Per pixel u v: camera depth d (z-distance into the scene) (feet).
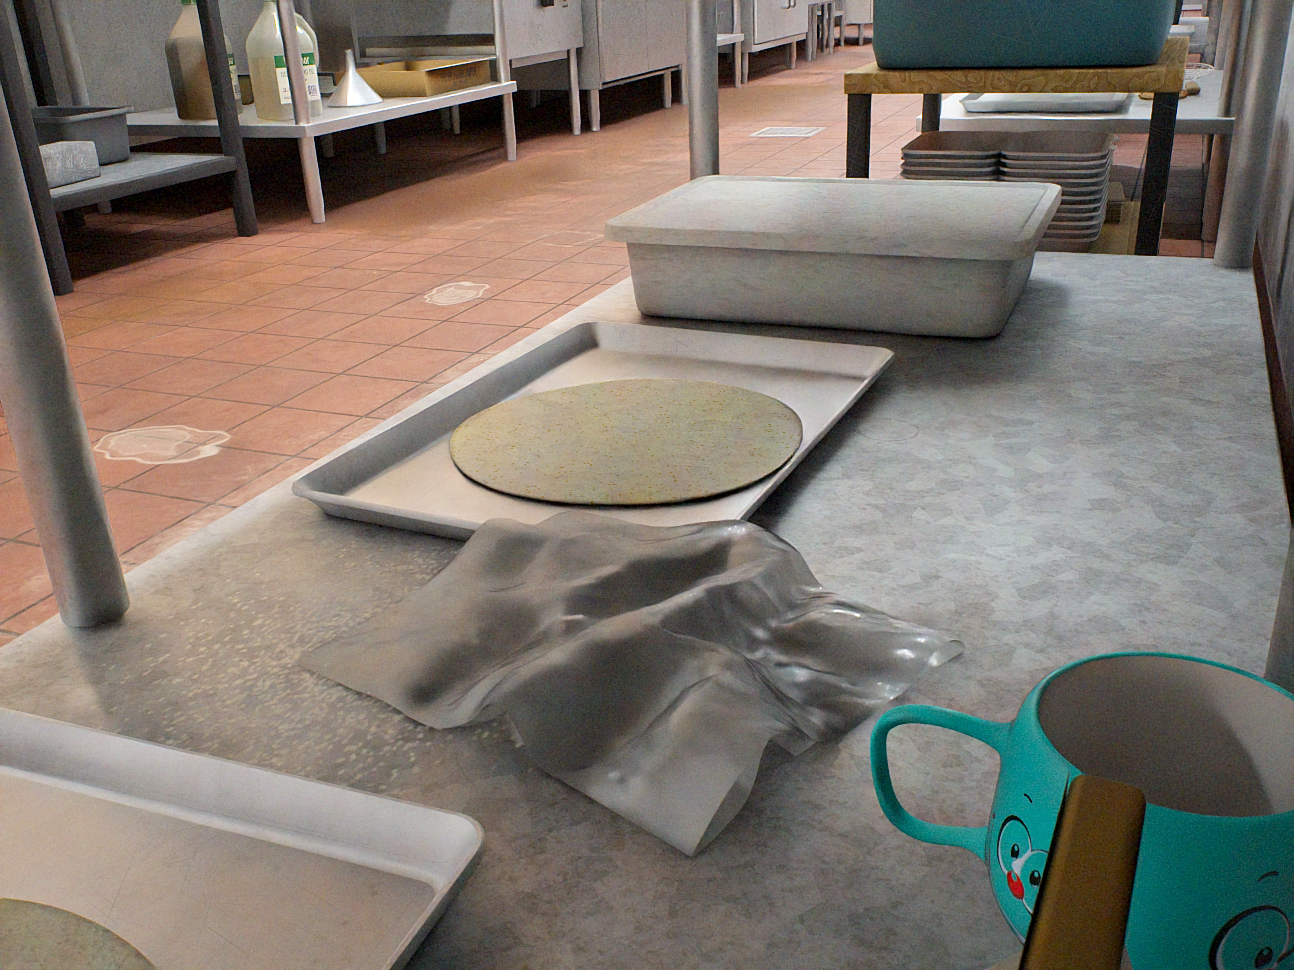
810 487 2.880
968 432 3.161
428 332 6.665
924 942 1.542
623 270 7.811
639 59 14.884
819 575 2.469
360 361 6.218
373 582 2.529
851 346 3.629
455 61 12.290
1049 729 1.505
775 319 4.126
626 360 3.860
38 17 10.015
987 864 1.457
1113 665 1.506
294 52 9.246
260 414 5.524
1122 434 3.100
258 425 5.388
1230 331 3.865
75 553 2.346
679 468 2.977
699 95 5.179
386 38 13.428
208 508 4.558
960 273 3.797
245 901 1.662
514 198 10.464
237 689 2.169
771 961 1.525
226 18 11.962
